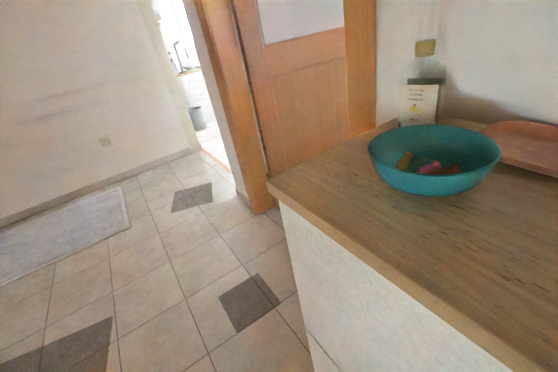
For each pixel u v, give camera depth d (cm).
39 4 202.3
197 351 111.3
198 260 157.4
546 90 39.4
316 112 176.4
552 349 17.0
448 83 50.5
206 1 123.0
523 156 35.6
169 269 155.1
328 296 43.9
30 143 228.4
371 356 39.5
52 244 197.4
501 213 28.0
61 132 237.5
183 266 155.3
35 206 245.0
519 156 35.8
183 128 294.8
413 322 27.6
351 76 68.0
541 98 40.2
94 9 220.8
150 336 120.8
